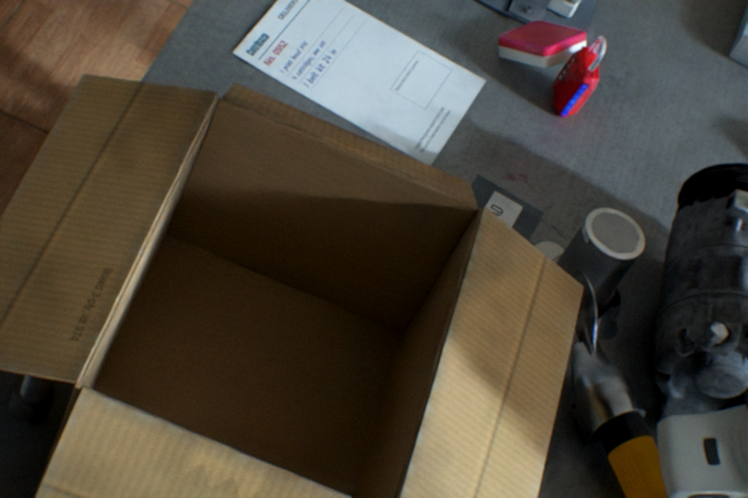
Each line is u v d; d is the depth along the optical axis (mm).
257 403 1307
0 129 2538
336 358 1361
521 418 1195
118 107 1252
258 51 1563
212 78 1523
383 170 1275
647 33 1781
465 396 1167
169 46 1532
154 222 1162
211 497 1064
